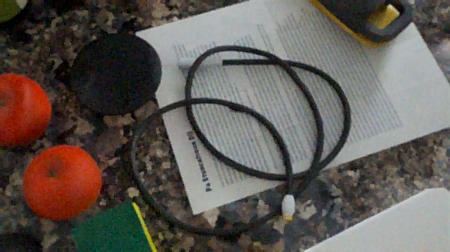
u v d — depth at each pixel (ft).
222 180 1.341
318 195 1.329
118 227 1.215
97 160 1.364
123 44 1.472
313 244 1.276
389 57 1.501
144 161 1.364
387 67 1.487
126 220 1.222
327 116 1.420
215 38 1.524
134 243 1.200
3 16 1.460
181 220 1.287
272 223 1.297
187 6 1.575
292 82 1.464
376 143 1.387
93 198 1.225
